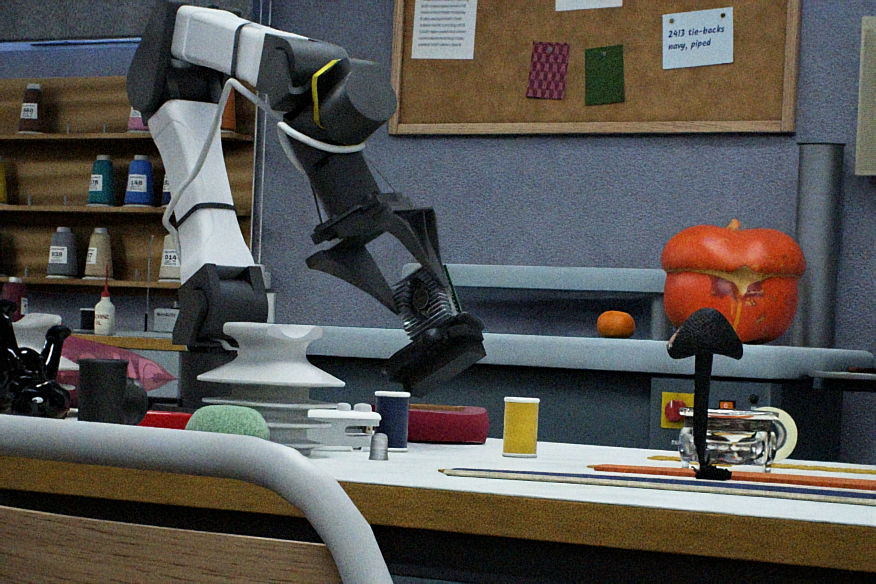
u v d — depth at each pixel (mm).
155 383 2765
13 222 5460
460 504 1736
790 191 4466
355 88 2248
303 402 2060
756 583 1650
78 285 5359
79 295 5375
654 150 4615
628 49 4628
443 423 2434
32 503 1996
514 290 4780
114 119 5303
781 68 4460
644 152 4626
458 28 4830
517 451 2238
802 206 4344
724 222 4538
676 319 4164
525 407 2237
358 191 2292
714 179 4548
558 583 1733
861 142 4340
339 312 5003
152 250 5248
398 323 4926
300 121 2301
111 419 2039
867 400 4388
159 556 1169
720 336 1938
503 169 4793
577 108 4688
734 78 4510
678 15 4571
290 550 1126
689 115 4560
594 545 1679
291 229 5067
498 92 4782
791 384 4062
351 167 2296
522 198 4770
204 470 1146
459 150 4847
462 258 4844
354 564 1089
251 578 1139
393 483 1768
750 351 3899
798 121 4457
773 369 3884
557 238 4728
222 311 2426
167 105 2502
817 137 4437
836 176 4335
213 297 2420
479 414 2463
